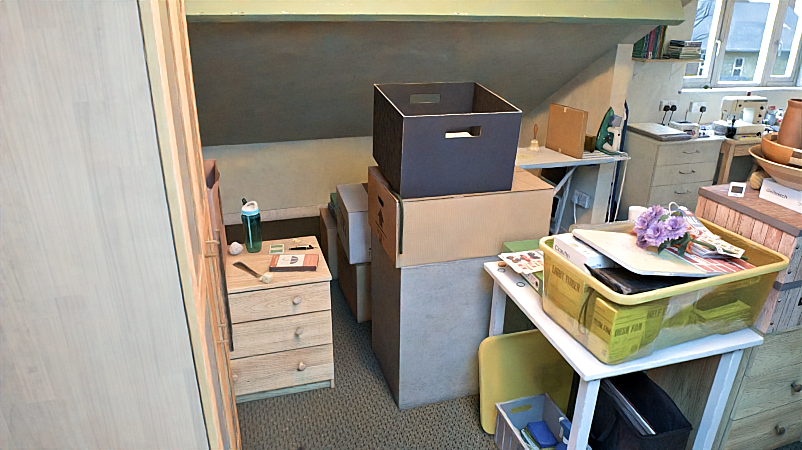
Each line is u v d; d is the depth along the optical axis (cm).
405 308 218.2
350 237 283.3
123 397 100.3
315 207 444.2
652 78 435.6
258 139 403.8
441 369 236.3
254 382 235.0
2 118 77.5
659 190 411.4
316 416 233.5
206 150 402.2
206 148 401.7
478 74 345.4
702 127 444.9
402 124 188.6
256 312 222.6
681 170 410.8
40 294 88.6
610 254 152.3
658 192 411.8
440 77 341.3
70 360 94.5
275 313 225.5
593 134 361.8
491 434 225.1
